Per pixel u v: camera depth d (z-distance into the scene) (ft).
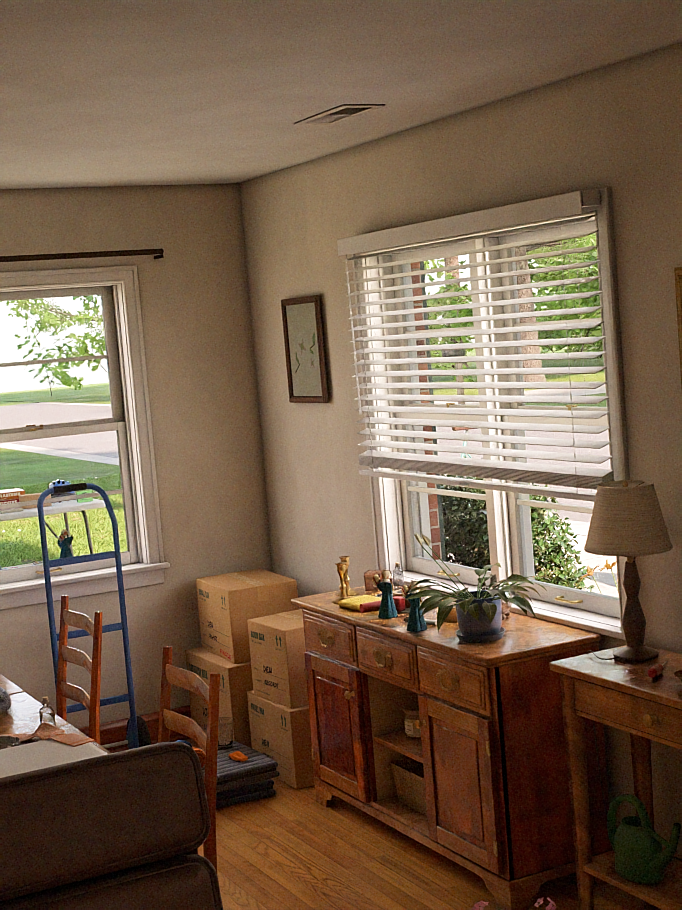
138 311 19.851
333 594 17.077
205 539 20.552
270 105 13.773
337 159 17.857
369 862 15.187
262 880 14.927
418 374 16.258
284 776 18.076
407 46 11.378
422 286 15.911
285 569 20.675
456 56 11.985
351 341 17.579
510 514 15.728
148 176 18.827
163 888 7.863
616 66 12.943
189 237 20.236
